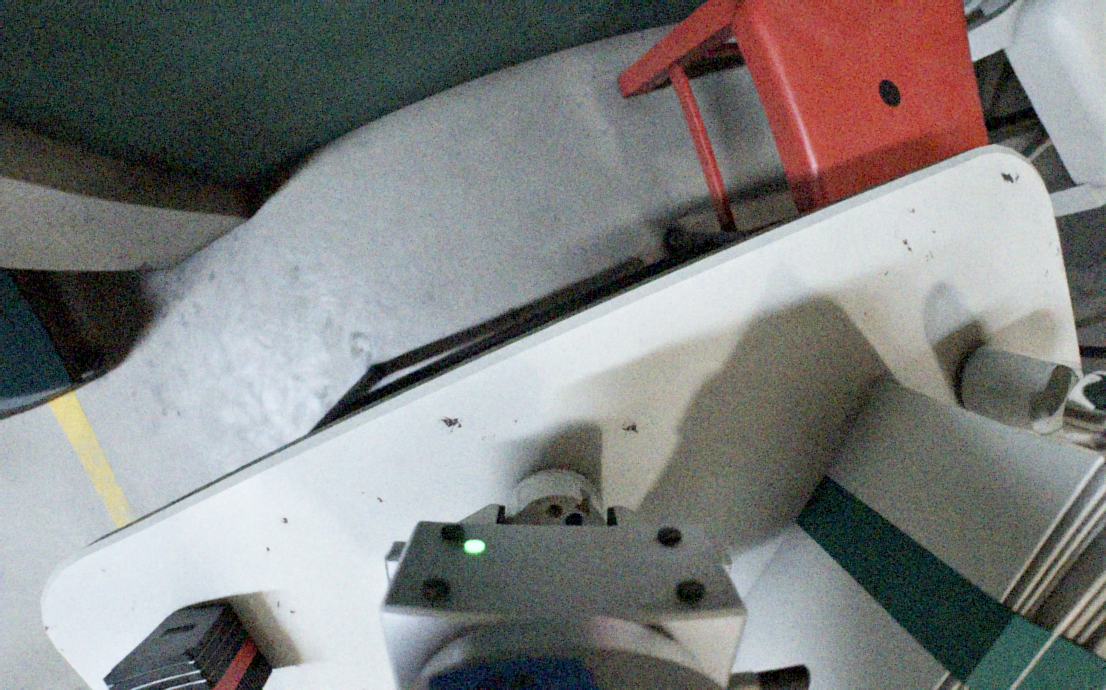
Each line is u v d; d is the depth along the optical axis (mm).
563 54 861
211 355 895
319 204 871
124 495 921
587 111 882
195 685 182
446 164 879
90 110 400
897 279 222
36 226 448
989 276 226
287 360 910
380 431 215
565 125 883
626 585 120
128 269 701
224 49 409
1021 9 497
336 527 221
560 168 895
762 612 222
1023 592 115
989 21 507
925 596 142
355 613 228
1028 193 221
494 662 85
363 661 233
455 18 589
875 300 223
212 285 875
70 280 838
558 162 893
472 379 215
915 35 461
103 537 224
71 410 881
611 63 869
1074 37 474
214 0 344
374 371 884
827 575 197
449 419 217
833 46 459
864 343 225
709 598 113
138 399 893
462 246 904
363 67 623
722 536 235
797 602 204
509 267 916
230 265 872
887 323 225
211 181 721
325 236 882
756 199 927
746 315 219
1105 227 998
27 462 892
